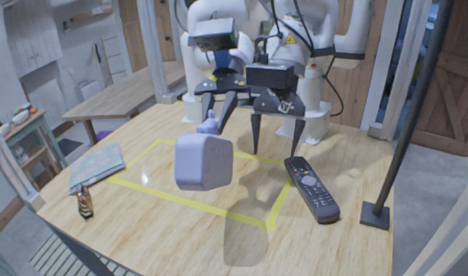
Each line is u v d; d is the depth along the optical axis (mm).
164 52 1811
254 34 1870
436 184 2053
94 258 641
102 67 2662
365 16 419
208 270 371
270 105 427
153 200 467
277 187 520
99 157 539
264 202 486
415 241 1573
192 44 398
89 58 2386
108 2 2198
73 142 2213
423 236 1609
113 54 2747
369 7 408
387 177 400
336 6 370
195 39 308
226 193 496
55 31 1603
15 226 1309
